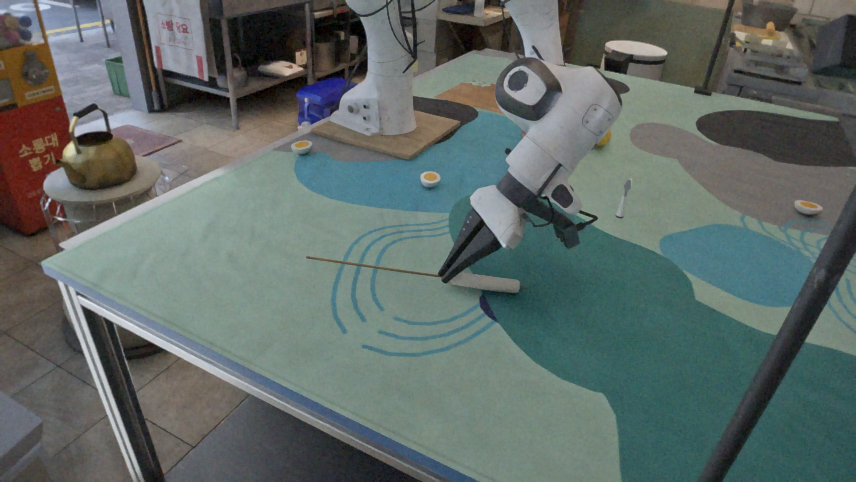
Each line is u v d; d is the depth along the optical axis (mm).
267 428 1309
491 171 1245
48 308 1948
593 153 1379
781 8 3136
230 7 3108
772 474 608
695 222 1106
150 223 965
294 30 3785
